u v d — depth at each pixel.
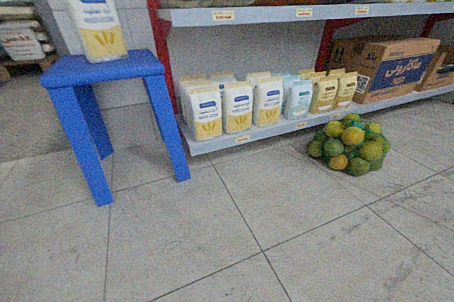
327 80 0.842
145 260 0.530
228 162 0.856
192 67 0.870
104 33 0.527
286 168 0.818
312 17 0.607
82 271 0.511
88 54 0.529
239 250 0.547
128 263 0.525
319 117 0.886
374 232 0.583
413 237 0.568
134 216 0.643
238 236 0.581
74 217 0.645
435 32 1.286
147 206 0.675
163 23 0.654
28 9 1.976
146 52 0.672
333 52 1.043
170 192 0.724
